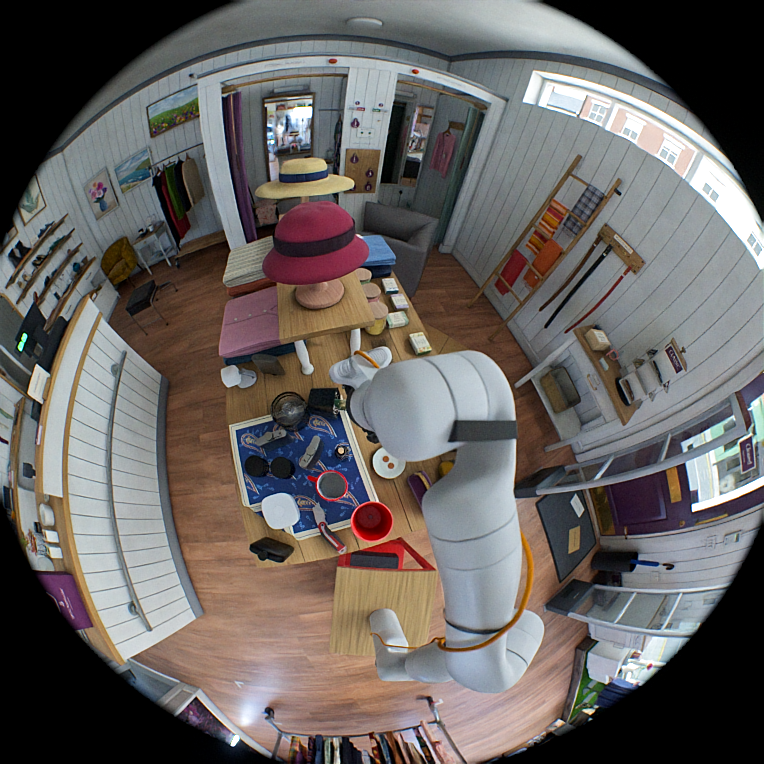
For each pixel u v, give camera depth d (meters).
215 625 0.572
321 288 0.575
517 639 0.093
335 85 1.109
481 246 2.163
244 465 0.538
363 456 0.655
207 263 2.107
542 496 1.354
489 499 0.119
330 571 1.000
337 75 0.651
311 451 0.543
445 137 1.719
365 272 0.895
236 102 0.579
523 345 2.005
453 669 0.084
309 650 0.648
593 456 1.353
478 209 1.975
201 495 1.059
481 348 1.947
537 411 1.715
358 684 0.503
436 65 0.930
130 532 0.486
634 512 0.862
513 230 1.682
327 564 1.021
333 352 0.812
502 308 2.155
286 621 0.753
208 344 1.595
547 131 0.799
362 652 0.380
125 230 1.335
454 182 1.864
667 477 0.636
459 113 1.377
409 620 0.474
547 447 1.512
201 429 1.271
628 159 0.401
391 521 0.494
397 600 0.516
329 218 0.380
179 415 1.274
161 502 0.869
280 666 0.505
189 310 1.738
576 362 1.176
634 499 0.894
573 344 1.170
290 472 0.558
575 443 1.540
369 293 0.834
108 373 0.678
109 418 0.601
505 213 1.678
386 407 0.129
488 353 1.932
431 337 1.910
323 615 0.828
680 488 0.499
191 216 1.893
